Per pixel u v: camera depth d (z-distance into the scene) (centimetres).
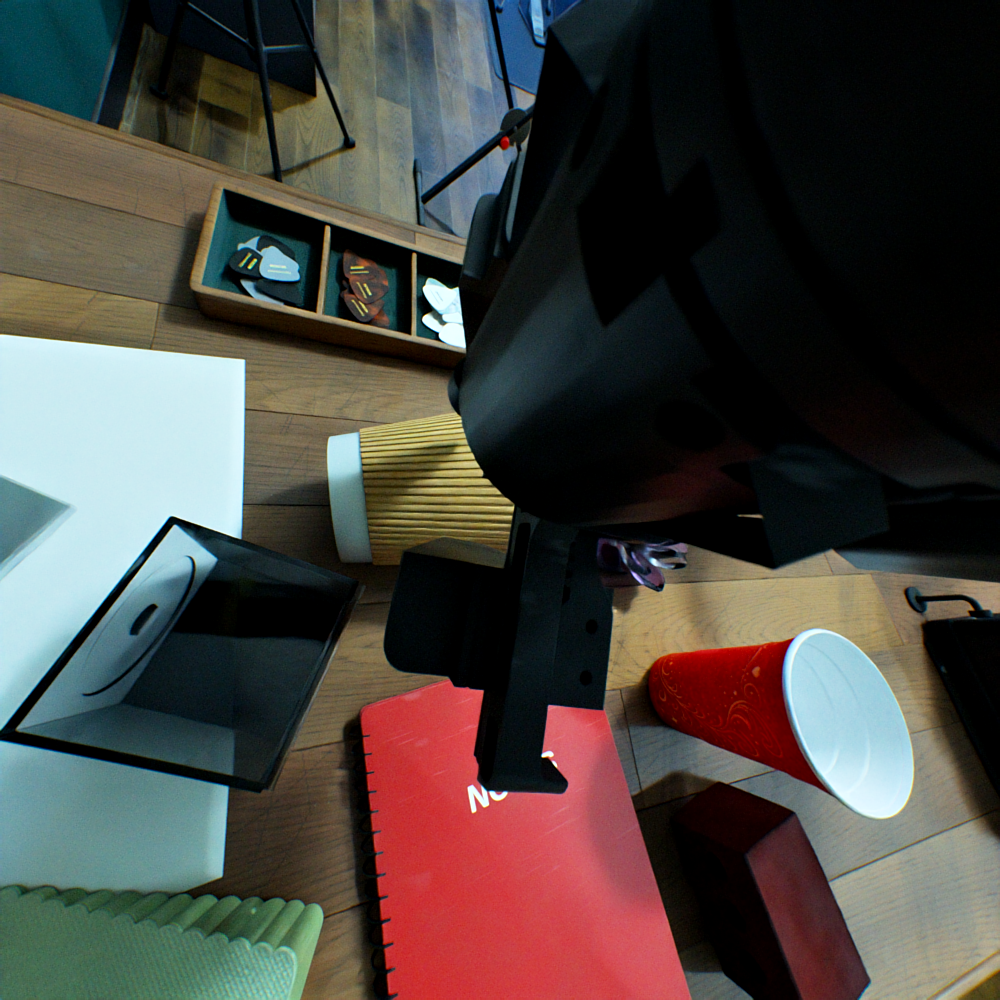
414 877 19.8
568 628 9.6
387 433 20.6
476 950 19.7
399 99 198.6
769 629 35.2
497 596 9.8
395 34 215.4
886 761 21.1
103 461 22.3
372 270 32.1
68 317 24.3
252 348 27.5
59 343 23.6
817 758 22.8
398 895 19.4
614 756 25.3
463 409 8.2
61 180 27.0
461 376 8.5
